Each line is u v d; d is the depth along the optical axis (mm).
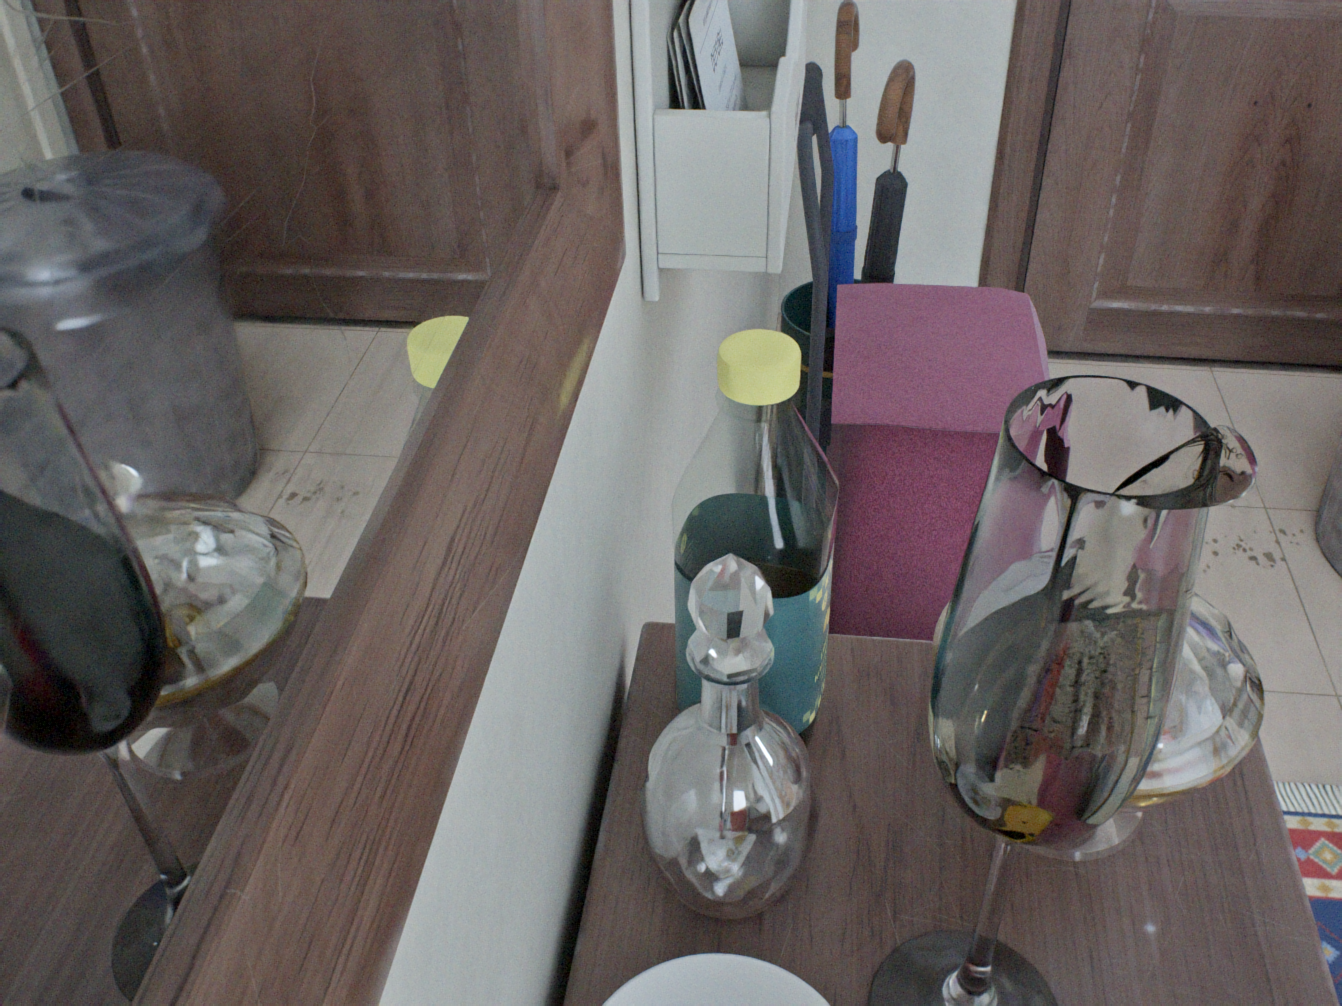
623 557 664
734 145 608
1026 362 1424
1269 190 2331
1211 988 497
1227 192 2345
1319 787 1705
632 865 552
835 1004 497
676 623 563
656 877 547
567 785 541
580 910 593
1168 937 516
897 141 1622
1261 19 2139
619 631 665
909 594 1483
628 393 646
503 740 418
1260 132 2264
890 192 1664
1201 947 512
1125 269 2474
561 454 486
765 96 826
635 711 624
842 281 1913
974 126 2326
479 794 391
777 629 534
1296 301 2470
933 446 1360
